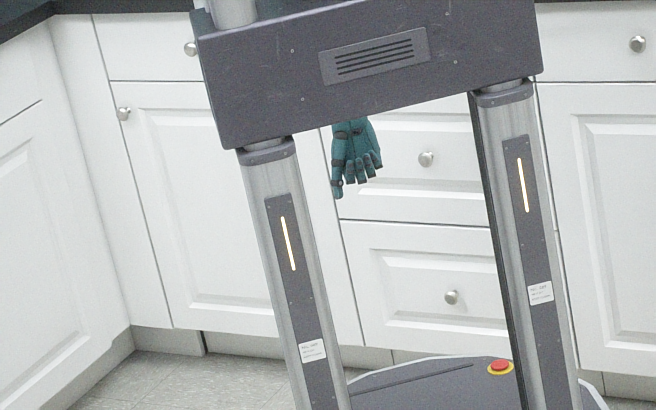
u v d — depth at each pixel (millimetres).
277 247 2346
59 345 3517
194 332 3769
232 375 3680
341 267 3367
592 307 3102
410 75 2297
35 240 3434
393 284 3319
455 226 3182
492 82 2321
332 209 3311
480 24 2287
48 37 3477
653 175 2916
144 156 3504
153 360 3823
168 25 3314
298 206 2333
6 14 3360
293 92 2279
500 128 2337
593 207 3014
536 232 2403
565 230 3056
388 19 2263
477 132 2403
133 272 3671
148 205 3562
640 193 2945
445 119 3090
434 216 3192
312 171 3294
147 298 3685
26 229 3410
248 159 2294
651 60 2820
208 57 2241
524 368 2507
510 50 2308
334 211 3312
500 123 2335
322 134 3240
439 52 2292
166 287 3645
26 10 3359
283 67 2263
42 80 3466
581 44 2872
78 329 3572
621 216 2985
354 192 3264
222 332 3757
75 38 3450
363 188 3258
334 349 2430
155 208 3555
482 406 2862
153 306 3687
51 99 3492
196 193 3478
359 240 3312
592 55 2871
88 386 3749
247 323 3569
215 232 3500
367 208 3266
